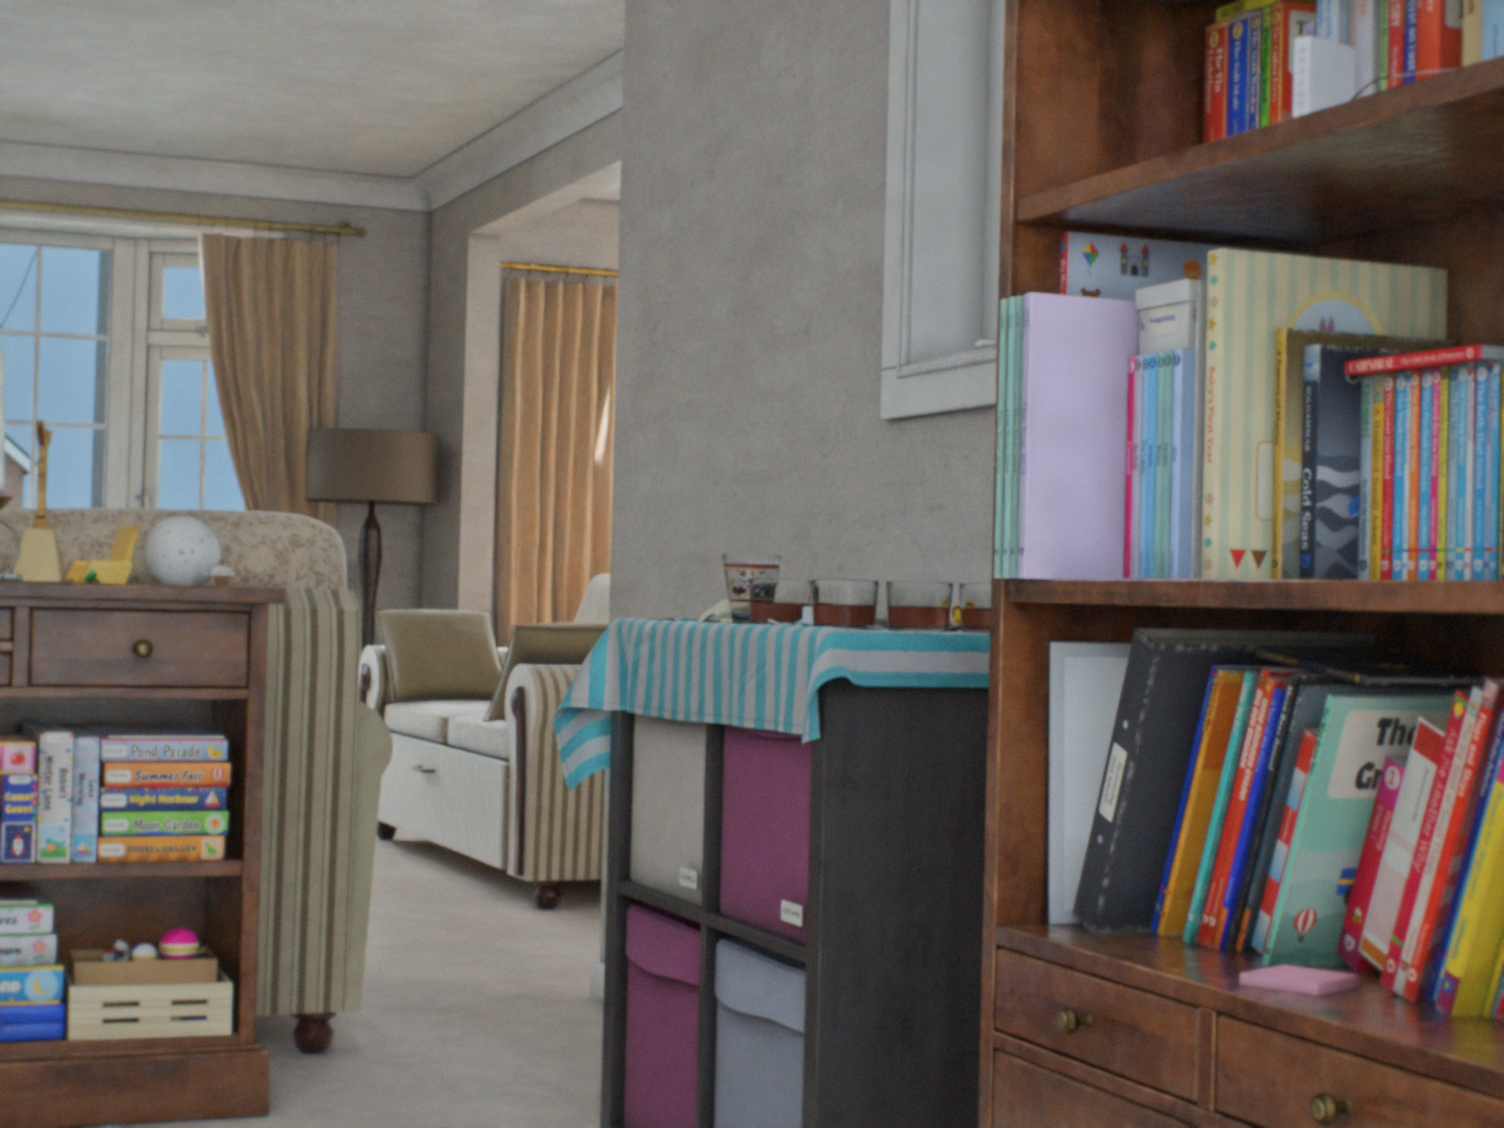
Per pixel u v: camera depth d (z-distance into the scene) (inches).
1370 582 75.16
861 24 147.71
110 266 355.84
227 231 349.95
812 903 110.93
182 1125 140.50
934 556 136.24
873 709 111.15
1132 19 99.56
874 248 144.96
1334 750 84.71
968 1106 112.85
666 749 131.83
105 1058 139.84
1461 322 92.81
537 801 237.58
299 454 350.57
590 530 368.17
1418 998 80.12
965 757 112.94
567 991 191.23
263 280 347.50
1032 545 93.71
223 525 165.43
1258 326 90.32
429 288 360.98
